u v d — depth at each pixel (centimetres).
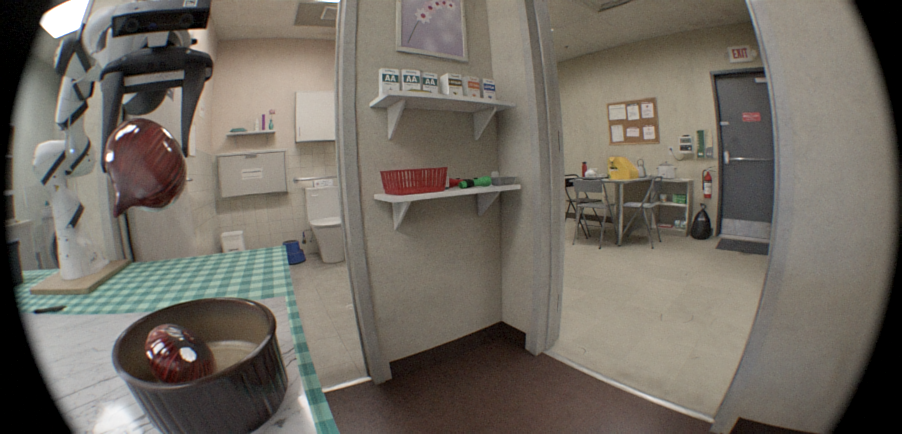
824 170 35.1
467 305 143.7
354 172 109.7
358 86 108.6
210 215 251.0
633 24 296.0
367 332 115.1
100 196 54.2
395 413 99.1
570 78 458.4
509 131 139.6
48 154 24.3
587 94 436.7
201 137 226.1
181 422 12.3
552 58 131.3
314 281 250.8
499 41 136.5
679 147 315.6
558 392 105.2
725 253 225.5
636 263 246.3
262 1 212.6
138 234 74.3
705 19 234.1
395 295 122.5
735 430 48.6
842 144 28.5
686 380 89.3
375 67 111.6
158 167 14.1
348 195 108.9
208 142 257.0
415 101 108.6
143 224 80.1
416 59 121.0
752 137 240.5
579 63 438.0
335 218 320.9
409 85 110.2
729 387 59.7
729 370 82.8
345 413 96.6
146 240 81.2
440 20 124.7
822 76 30.2
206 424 13.7
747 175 252.9
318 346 146.9
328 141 347.3
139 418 12.0
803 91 37.3
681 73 301.8
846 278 26.8
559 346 140.4
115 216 12.3
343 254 316.8
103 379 13.5
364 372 126.5
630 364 113.0
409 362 127.1
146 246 80.4
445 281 135.8
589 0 258.7
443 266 134.7
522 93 129.5
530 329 138.9
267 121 306.9
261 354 20.5
